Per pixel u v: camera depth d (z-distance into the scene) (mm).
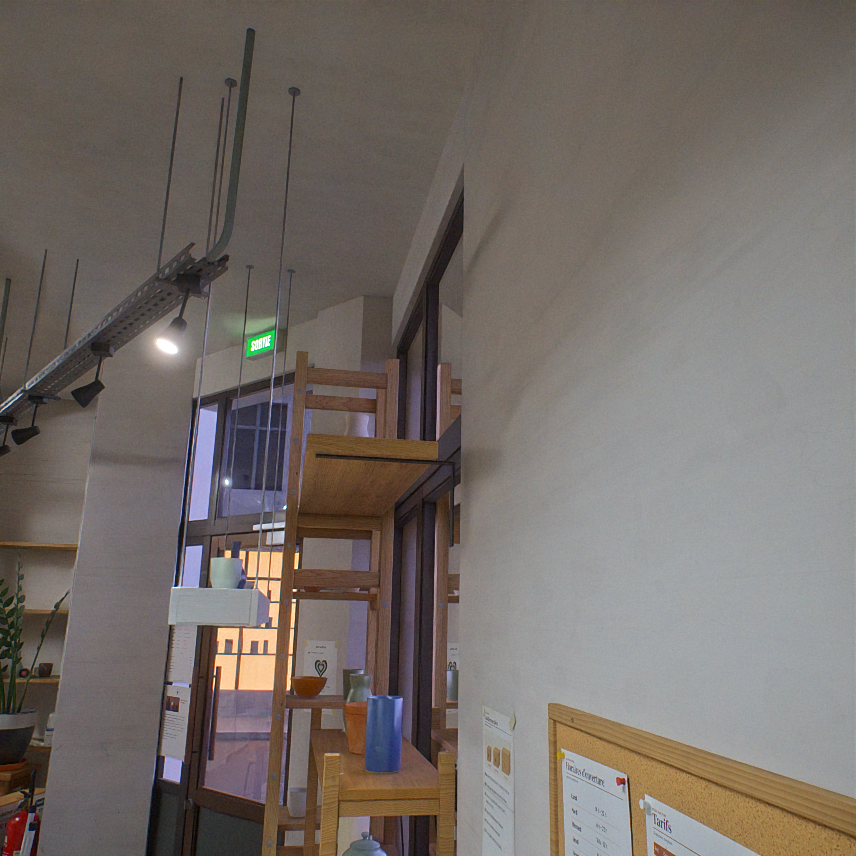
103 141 2432
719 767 657
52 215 2894
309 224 2918
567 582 1098
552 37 1345
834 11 603
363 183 2635
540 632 1199
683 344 808
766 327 665
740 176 721
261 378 4023
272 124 2329
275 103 2233
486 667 1503
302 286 3469
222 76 2126
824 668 566
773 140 673
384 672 2634
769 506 644
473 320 1826
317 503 2485
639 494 888
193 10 1896
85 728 3904
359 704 2173
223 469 4150
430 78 2116
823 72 612
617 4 1054
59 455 5307
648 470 869
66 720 3896
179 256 1920
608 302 1017
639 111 959
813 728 573
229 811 3522
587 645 1010
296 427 2787
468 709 1624
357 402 3235
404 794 1652
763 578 646
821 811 531
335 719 3108
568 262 1184
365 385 2881
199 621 1731
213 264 1902
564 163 1234
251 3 1870
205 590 1750
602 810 894
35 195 2757
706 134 789
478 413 1712
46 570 5112
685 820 713
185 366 4455
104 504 4186
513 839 1262
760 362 670
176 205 2804
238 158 1868
